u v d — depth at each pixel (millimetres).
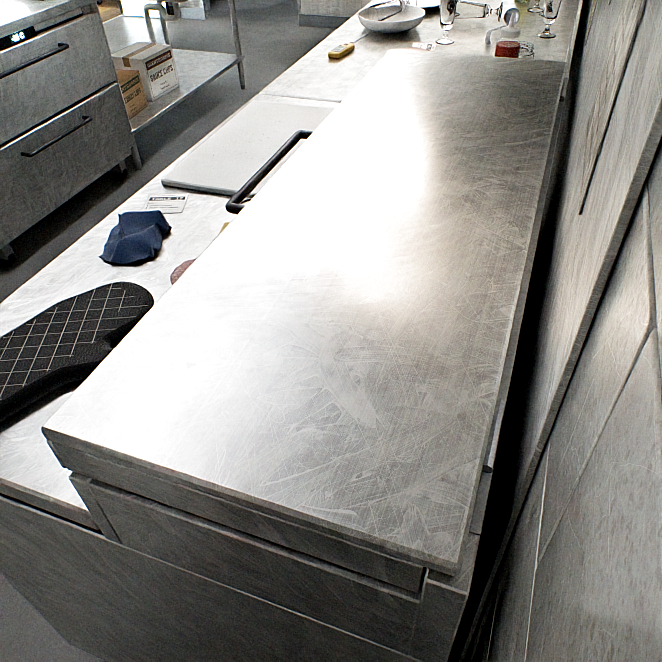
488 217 774
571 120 1146
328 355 589
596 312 338
